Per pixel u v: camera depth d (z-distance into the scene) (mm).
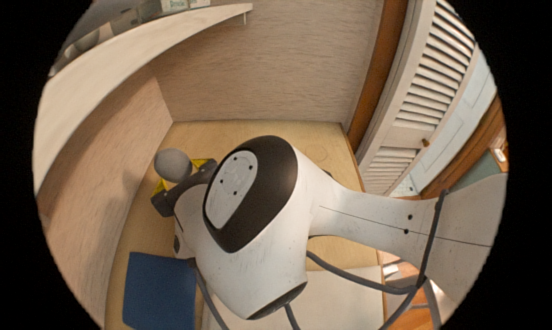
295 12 366
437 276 76
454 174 961
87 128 258
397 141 543
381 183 773
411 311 735
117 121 358
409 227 134
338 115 626
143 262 311
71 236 192
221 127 623
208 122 645
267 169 130
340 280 296
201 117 648
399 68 362
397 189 1458
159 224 384
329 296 278
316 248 358
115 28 165
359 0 313
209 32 407
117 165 367
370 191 823
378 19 323
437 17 213
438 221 98
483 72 509
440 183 1117
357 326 227
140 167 469
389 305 615
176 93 561
